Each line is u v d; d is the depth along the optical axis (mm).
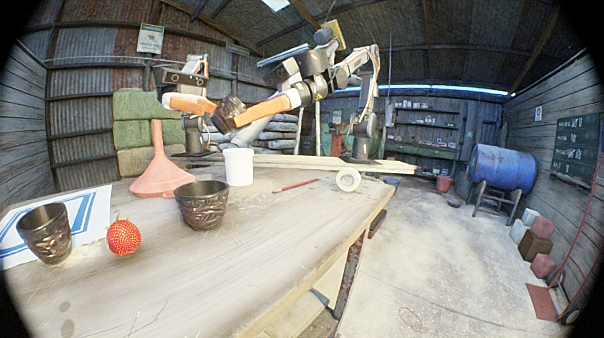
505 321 462
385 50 2799
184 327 88
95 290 85
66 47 992
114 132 1460
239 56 3465
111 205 234
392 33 2353
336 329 594
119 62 1729
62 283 68
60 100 1212
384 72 3625
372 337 629
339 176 396
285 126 3469
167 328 83
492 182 1641
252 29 2987
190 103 305
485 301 656
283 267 162
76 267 94
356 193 383
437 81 3129
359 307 809
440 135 3399
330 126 1433
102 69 1623
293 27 2743
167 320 89
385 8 1889
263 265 163
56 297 52
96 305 73
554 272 447
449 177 2817
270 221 249
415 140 3809
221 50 3118
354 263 490
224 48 3153
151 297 103
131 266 127
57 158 1349
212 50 2971
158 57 2274
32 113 695
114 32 1540
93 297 78
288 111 5061
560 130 712
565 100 570
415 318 693
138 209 239
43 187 981
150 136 1836
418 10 1687
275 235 216
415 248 1299
